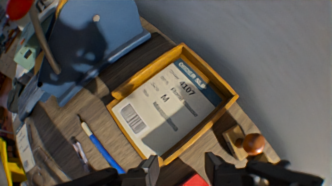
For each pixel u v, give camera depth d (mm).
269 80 139
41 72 126
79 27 134
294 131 131
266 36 105
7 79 1313
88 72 208
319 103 74
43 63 120
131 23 200
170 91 201
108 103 209
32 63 184
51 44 114
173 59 223
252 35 121
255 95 182
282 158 185
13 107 129
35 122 190
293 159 150
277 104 146
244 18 114
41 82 135
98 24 155
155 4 233
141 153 171
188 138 173
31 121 190
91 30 154
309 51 65
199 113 189
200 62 196
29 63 175
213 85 206
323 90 63
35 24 62
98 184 52
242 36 135
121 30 198
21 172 189
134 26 211
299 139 124
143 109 192
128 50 234
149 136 179
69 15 107
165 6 215
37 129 185
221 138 189
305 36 61
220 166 71
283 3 61
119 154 181
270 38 102
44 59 118
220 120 199
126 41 228
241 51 154
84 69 201
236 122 197
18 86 149
